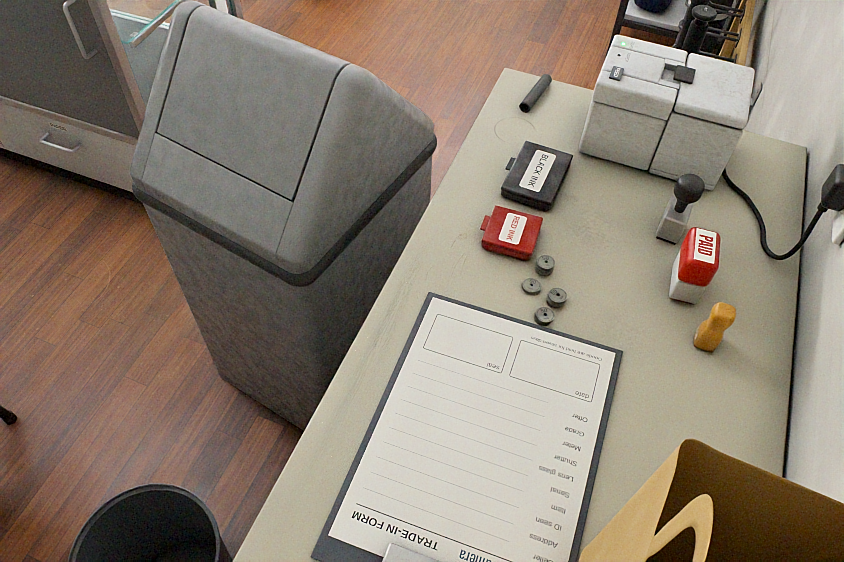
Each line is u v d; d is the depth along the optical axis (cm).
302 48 88.6
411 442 65.5
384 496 62.2
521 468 64.1
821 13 111.8
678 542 50.5
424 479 63.3
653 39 239.7
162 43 182.8
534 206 84.8
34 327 161.7
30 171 194.3
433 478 63.3
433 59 229.7
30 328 161.5
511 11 248.9
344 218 96.3
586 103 98.1
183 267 116.4
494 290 77.3
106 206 186.2
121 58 139.6
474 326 73.8
